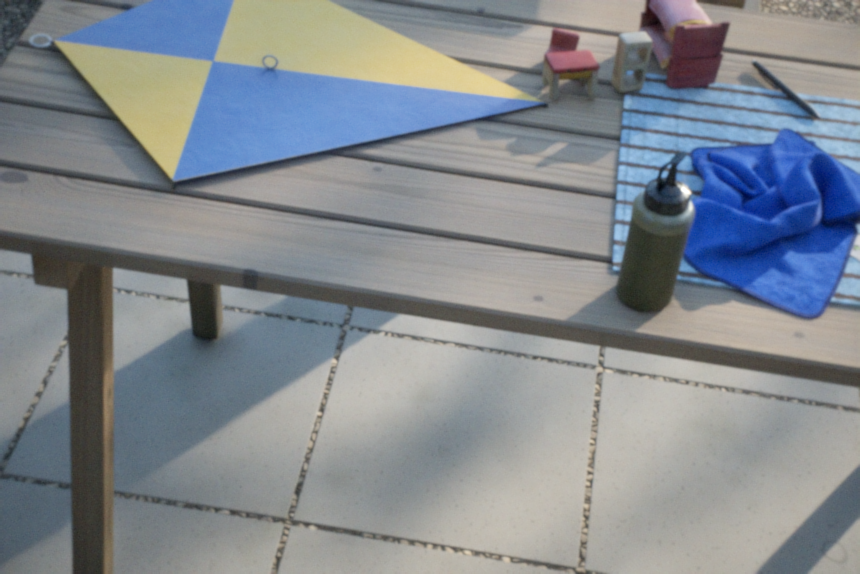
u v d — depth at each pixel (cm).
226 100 187.8
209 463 244.9
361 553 234.0
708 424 261.0
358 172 181.0
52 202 172.1
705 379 269.1
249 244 169.6
